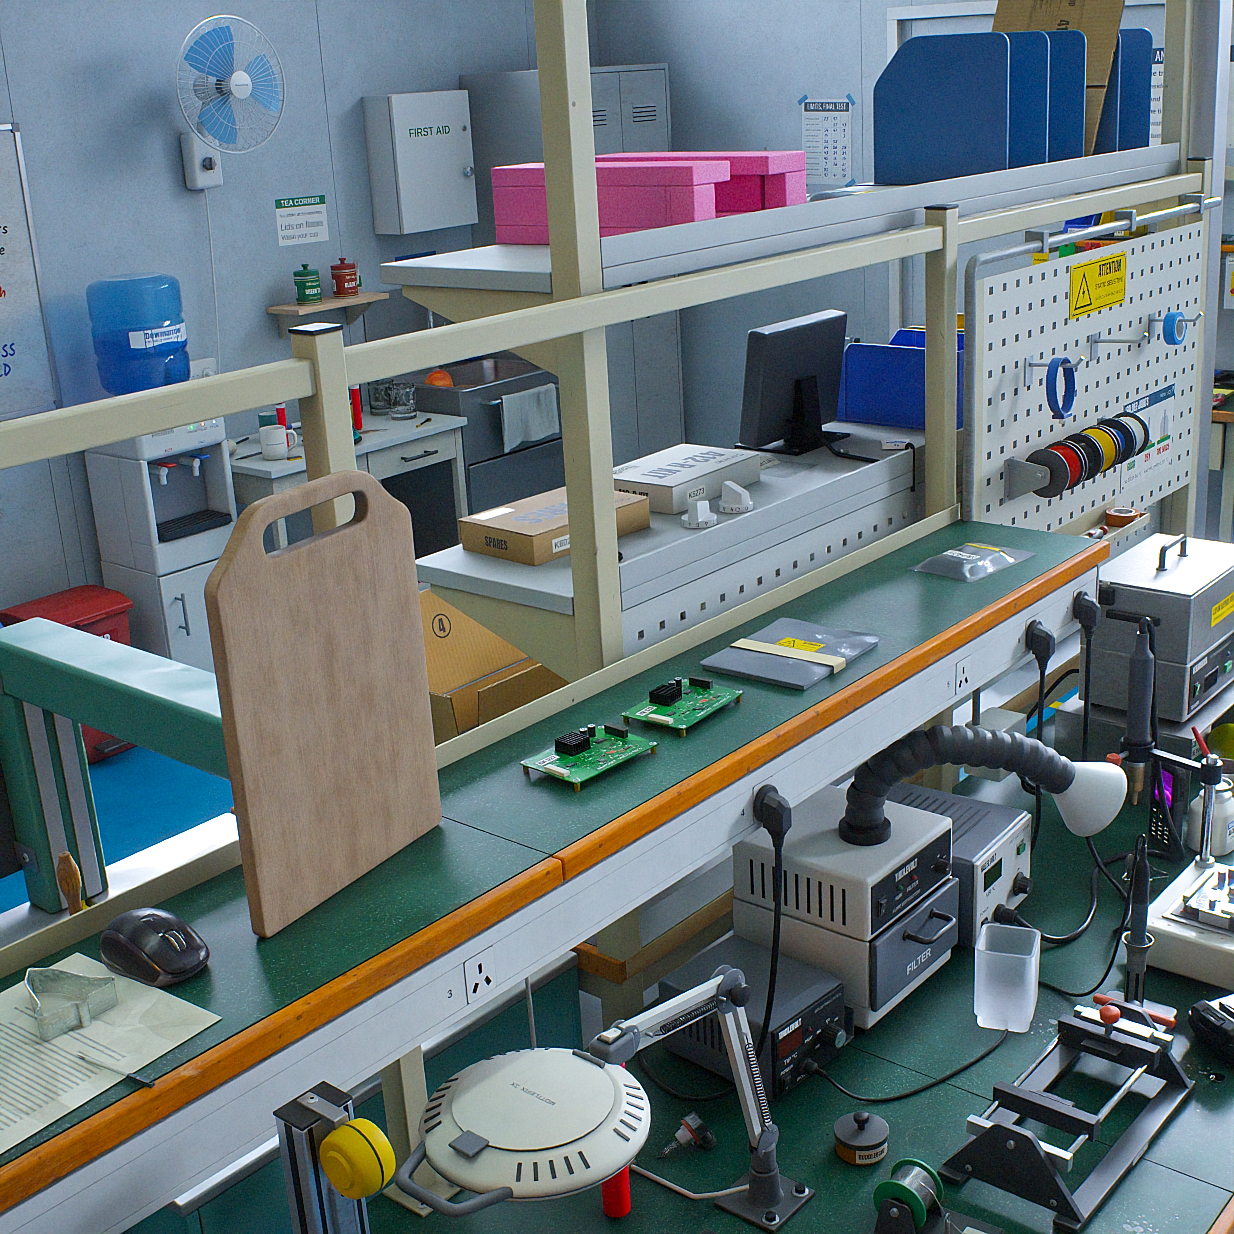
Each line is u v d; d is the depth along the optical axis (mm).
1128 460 2632
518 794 1448
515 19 5897
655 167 1772
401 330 5722
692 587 1865
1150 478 2721
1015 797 2378
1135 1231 1488
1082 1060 1750
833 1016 1752
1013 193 2291
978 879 1938
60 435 1162
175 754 1729
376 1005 1189
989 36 2320
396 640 1314
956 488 2312
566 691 1634
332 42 5287
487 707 1989
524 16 5929
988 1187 1562
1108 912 2047
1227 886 1935
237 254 5146
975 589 1923
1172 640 2259
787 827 1537
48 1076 1063
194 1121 1074
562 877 1332
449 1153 1212
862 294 5804
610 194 1821
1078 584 2029
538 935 1321
